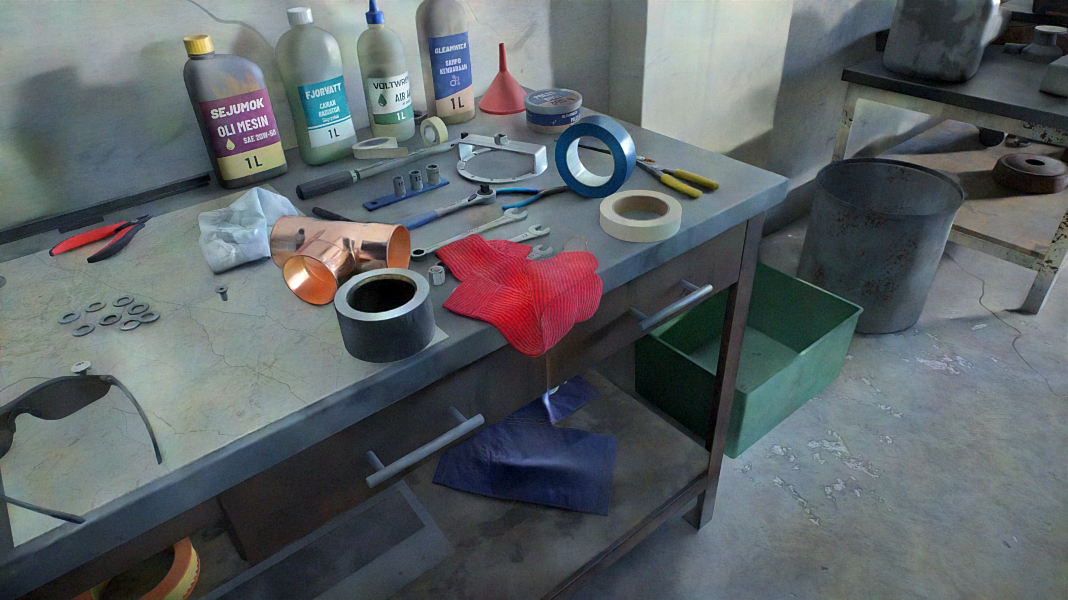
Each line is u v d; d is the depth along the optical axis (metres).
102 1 0.995
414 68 1.359
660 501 1.346
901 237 1.880
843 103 2.541
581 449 1.464
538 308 0.779
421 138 1.262
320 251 0.780
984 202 2.344
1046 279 2.069
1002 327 2.084
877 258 1.932
